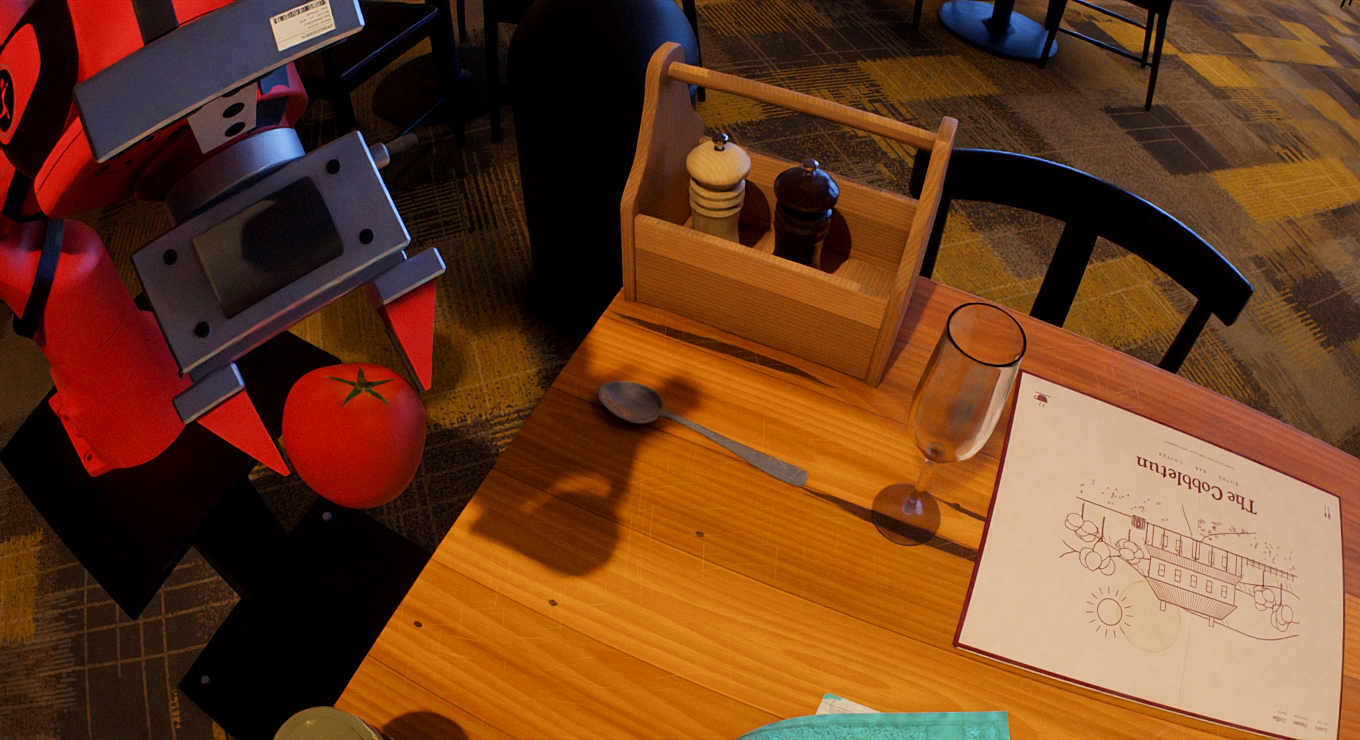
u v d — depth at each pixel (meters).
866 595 0.594
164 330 0.262
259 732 1.146
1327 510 0.630
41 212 0.505
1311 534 0.614
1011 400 0.715
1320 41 3.655
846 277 0.788
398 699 0.528
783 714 0.535
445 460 1.535
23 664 1.144
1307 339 1.833
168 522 0.629
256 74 0.192
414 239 1.936
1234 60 3.052
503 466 0.659
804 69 2.502
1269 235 2.130
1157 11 2.259
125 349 0.607
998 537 0.623
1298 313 1.900
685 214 0.823
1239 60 3.067
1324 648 0.535
